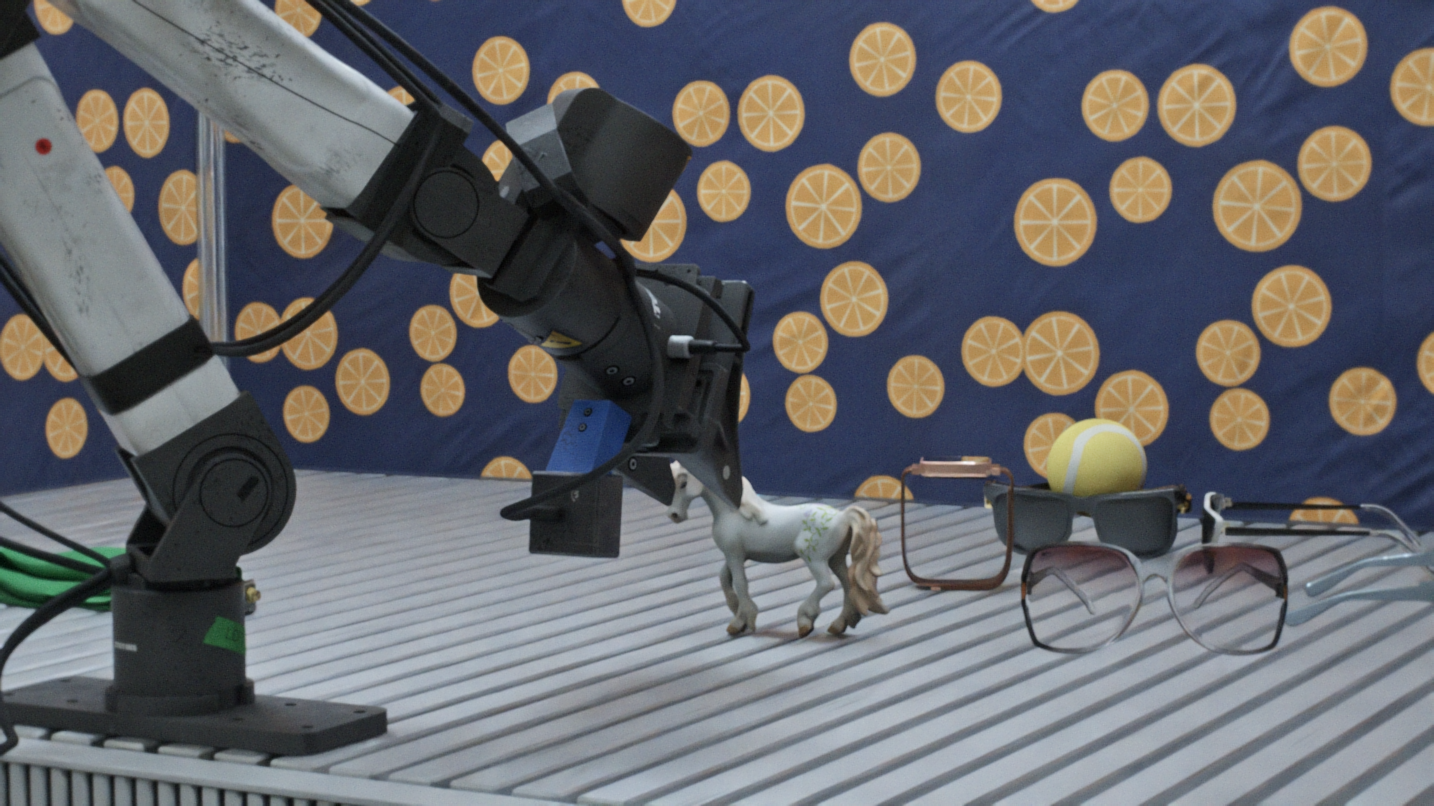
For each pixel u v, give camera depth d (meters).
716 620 1.641
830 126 2.219
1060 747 1.273
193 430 1.302
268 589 1.788
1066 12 2.117
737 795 1.189
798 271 2.242
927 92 2.177
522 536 2.026
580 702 1.390
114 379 1.289
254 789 1.224
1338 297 2.033
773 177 2.247
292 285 2.484
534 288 1.358
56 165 1.281
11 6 1.247
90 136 2.381
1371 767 1.227
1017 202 2.147
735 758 1.257
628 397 1.441
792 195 2.240
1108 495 1.872
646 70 2.296
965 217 2.169
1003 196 2.153
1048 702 1.381
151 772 1.252
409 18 2.404
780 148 2.242
